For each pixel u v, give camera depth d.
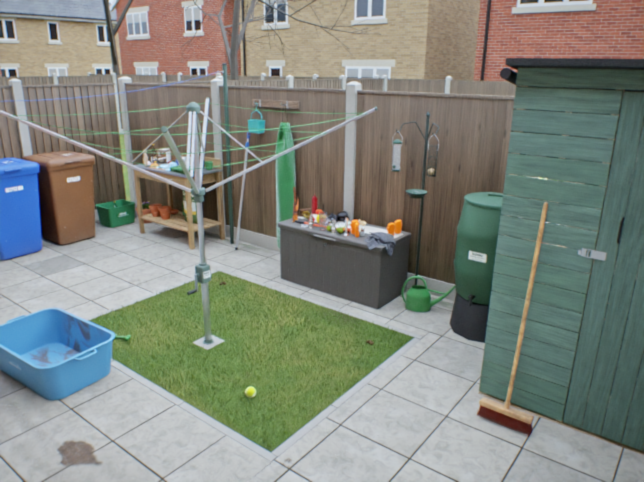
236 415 3.102
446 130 4.359
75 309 4.460
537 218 2.841
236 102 5.767
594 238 2.685
